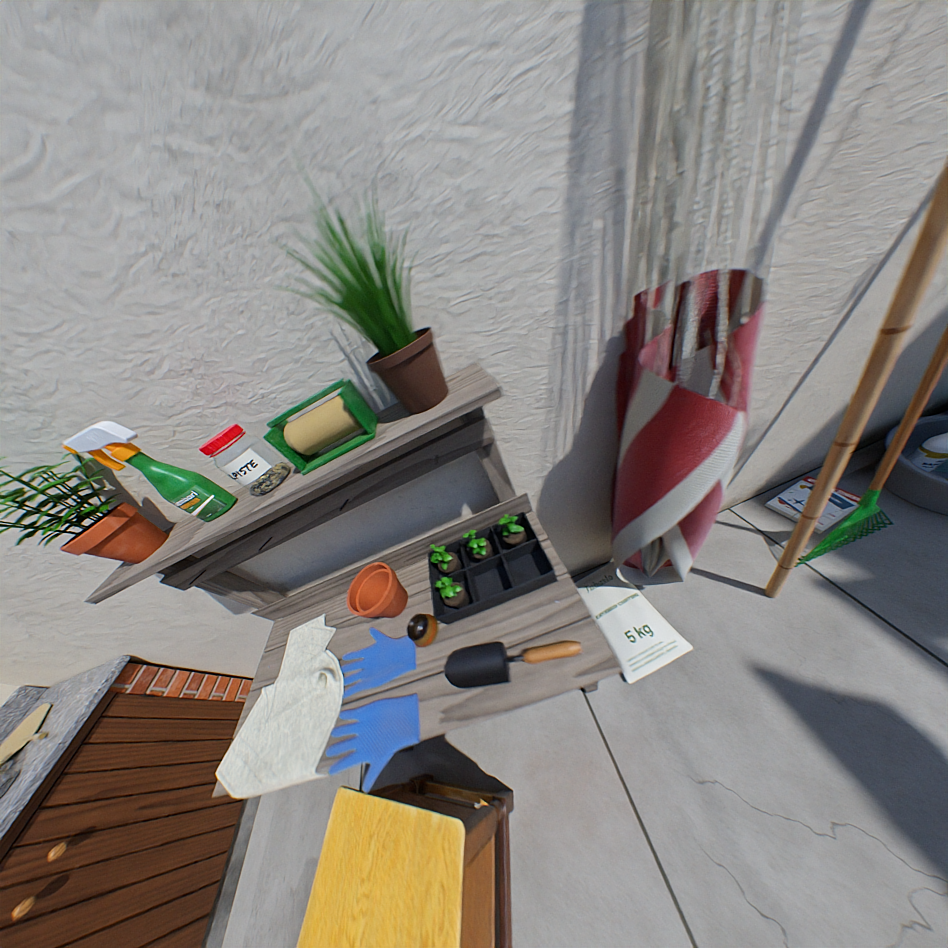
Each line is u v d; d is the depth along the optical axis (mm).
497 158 322
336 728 511
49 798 666
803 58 307
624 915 602
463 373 470
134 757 839
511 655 494
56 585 627
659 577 1031
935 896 467
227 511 477
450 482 693
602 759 818
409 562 755
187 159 268
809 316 585
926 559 805
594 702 929
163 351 376
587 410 634
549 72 281
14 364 341
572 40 269
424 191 329
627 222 396
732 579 1010
